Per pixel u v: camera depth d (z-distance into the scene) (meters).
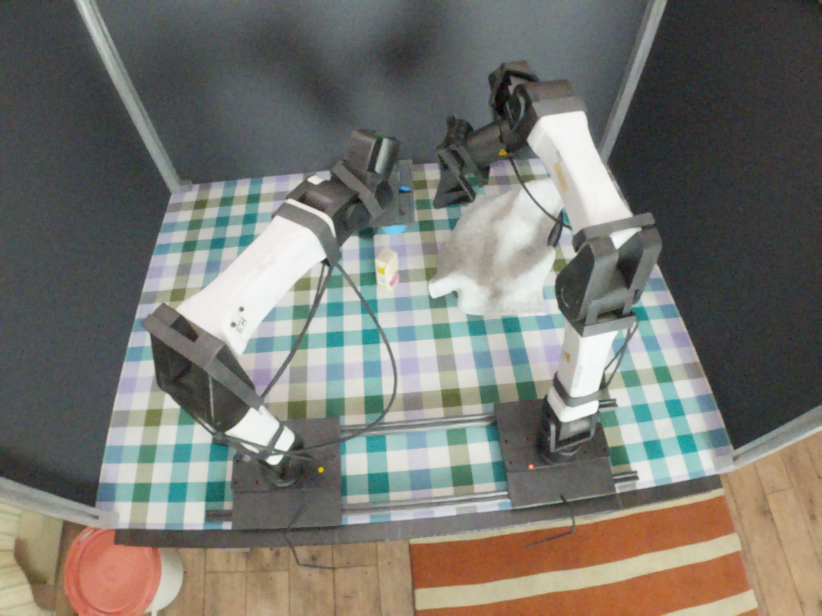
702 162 0.838
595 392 0.635
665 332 0.951
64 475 0.691
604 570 1.368
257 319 0.459
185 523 0.753
